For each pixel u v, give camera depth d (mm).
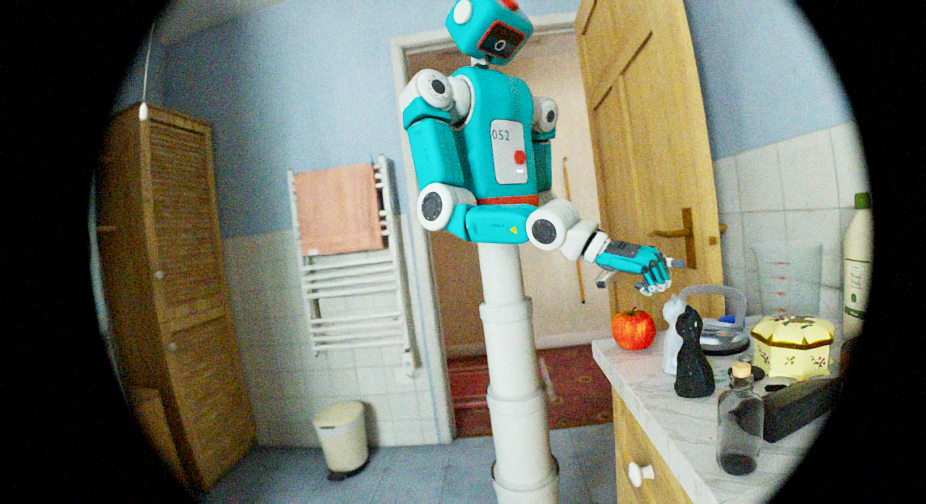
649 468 456
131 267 1274
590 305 2832
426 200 565
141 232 1264
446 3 1628
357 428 1515
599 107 1443
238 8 1619
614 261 408
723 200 888
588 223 439
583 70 1556
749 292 815
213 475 1404
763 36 640
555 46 2618
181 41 1716
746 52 707
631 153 1127
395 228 1675
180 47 1717
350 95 1670
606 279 711
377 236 1564
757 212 758
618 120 1194
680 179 809
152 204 1311
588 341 2827
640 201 1126
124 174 1262
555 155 2805
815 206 581
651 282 388
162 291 1319
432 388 1699
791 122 617
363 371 1710
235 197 1723
